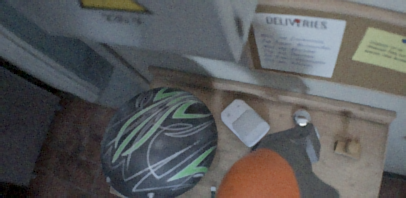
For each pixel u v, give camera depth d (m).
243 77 0.711
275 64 0.554
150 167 0.521
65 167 1.956
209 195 0.710
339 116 0.687
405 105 0.560
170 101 0.571
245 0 0.297
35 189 1.971
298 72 0.557
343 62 0.468
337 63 0.478
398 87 0.475
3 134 1.573
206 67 0.723
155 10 0.272
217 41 0.294
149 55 0.769
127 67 0.899
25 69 1.688
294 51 0.484
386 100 0.575
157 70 0.832
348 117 0.680
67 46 1.674
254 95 0.765
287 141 0.448
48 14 0.361
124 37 0.362
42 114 1.862
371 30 0.360
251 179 0.325
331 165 0.654
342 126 0.677
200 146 0.562
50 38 1.540
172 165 0.530
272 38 0.466
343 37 0.402
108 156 0.546
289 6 0.372
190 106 0.581
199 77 0.783
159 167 0.523
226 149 0.738
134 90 2.014
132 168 0.522
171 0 0.246
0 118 1.535
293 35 0.439
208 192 0.713
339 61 0.469
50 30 0.423
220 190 0.341
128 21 0.312
